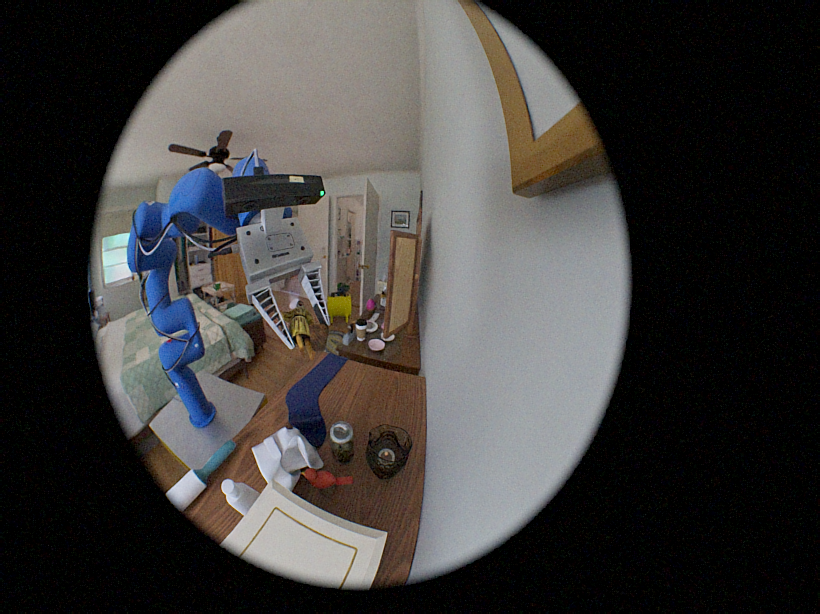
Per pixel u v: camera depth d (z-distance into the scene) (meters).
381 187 2.718
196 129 0.839
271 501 0.099
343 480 0.193
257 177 0.131
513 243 0.122
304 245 0.220
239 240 0.167
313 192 0.179
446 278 0.438
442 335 0.403
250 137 1.353
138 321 0.690
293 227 0.221
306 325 0.198
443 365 0.339
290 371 1.525
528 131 0.054
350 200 4.535
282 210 0.184
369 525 0.131
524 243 0.103
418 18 0.270
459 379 0.224
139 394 0.278
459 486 0.101
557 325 0.058
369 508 0.163
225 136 0.925
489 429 0.103
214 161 1.180
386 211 2.776
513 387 0.091
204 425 0.313
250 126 1.164
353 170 2.667
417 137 1.508
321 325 0.199
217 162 1.179
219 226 0.218
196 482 0.089
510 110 0.061
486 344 0.162
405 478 0.217
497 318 0.146
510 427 0.076
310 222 3.225
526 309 0.096
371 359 0.757
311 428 0.317
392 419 0.368
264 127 1.249
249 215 0.186
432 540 0.068
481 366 0.162
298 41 0.431
